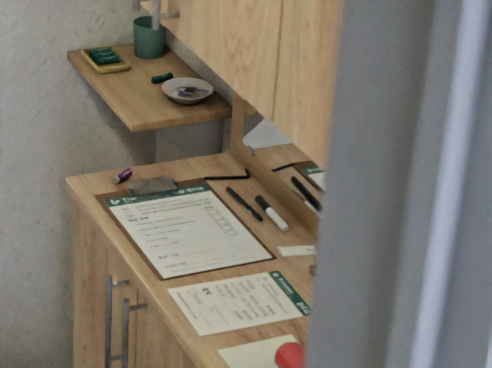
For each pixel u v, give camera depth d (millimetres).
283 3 1824
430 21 797
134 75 2947
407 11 818
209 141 2894
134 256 2435
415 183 811
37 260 3262
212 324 2257
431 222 801
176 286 2356
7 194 3146
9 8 2943
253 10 1909
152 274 2385
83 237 2696
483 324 792
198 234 2512
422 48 810
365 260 910
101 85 2889
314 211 2517
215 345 2205
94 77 2924
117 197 2619
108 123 3183
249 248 2480
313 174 2500
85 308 2753
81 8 3021
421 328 831
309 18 1764
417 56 816
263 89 1917
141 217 2554
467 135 778
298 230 2558
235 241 2499
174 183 2669
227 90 2850
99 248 2614
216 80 2893
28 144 3113
